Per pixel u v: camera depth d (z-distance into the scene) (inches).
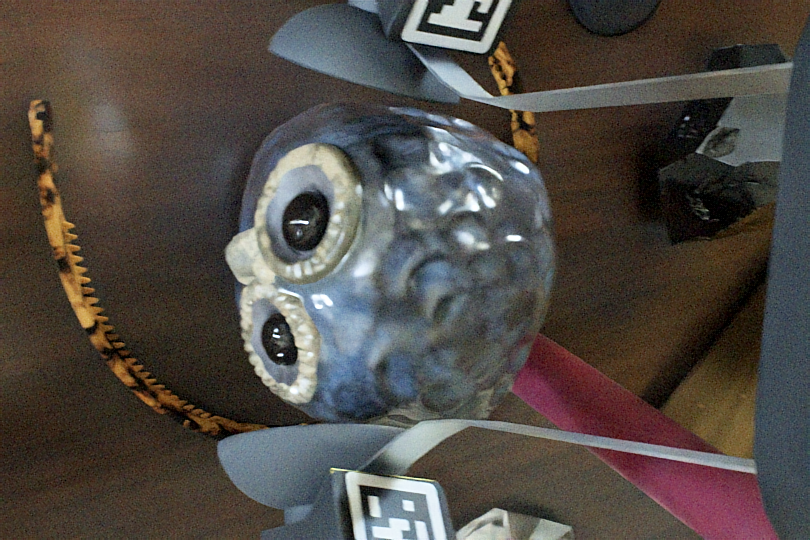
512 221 6.84
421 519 5.45
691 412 13.49
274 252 6.90
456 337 6.74
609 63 10.79
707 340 14.10
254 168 8.10
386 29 5.35
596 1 9.92
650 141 11.69
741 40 11.95
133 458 9.17
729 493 7.97
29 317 8.05
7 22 7.09
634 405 9.22
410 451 5.37
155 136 8.08
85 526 9.16
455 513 12.28
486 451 12.16
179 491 9.64
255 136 8.61
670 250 12.76
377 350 6.61
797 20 12.43
